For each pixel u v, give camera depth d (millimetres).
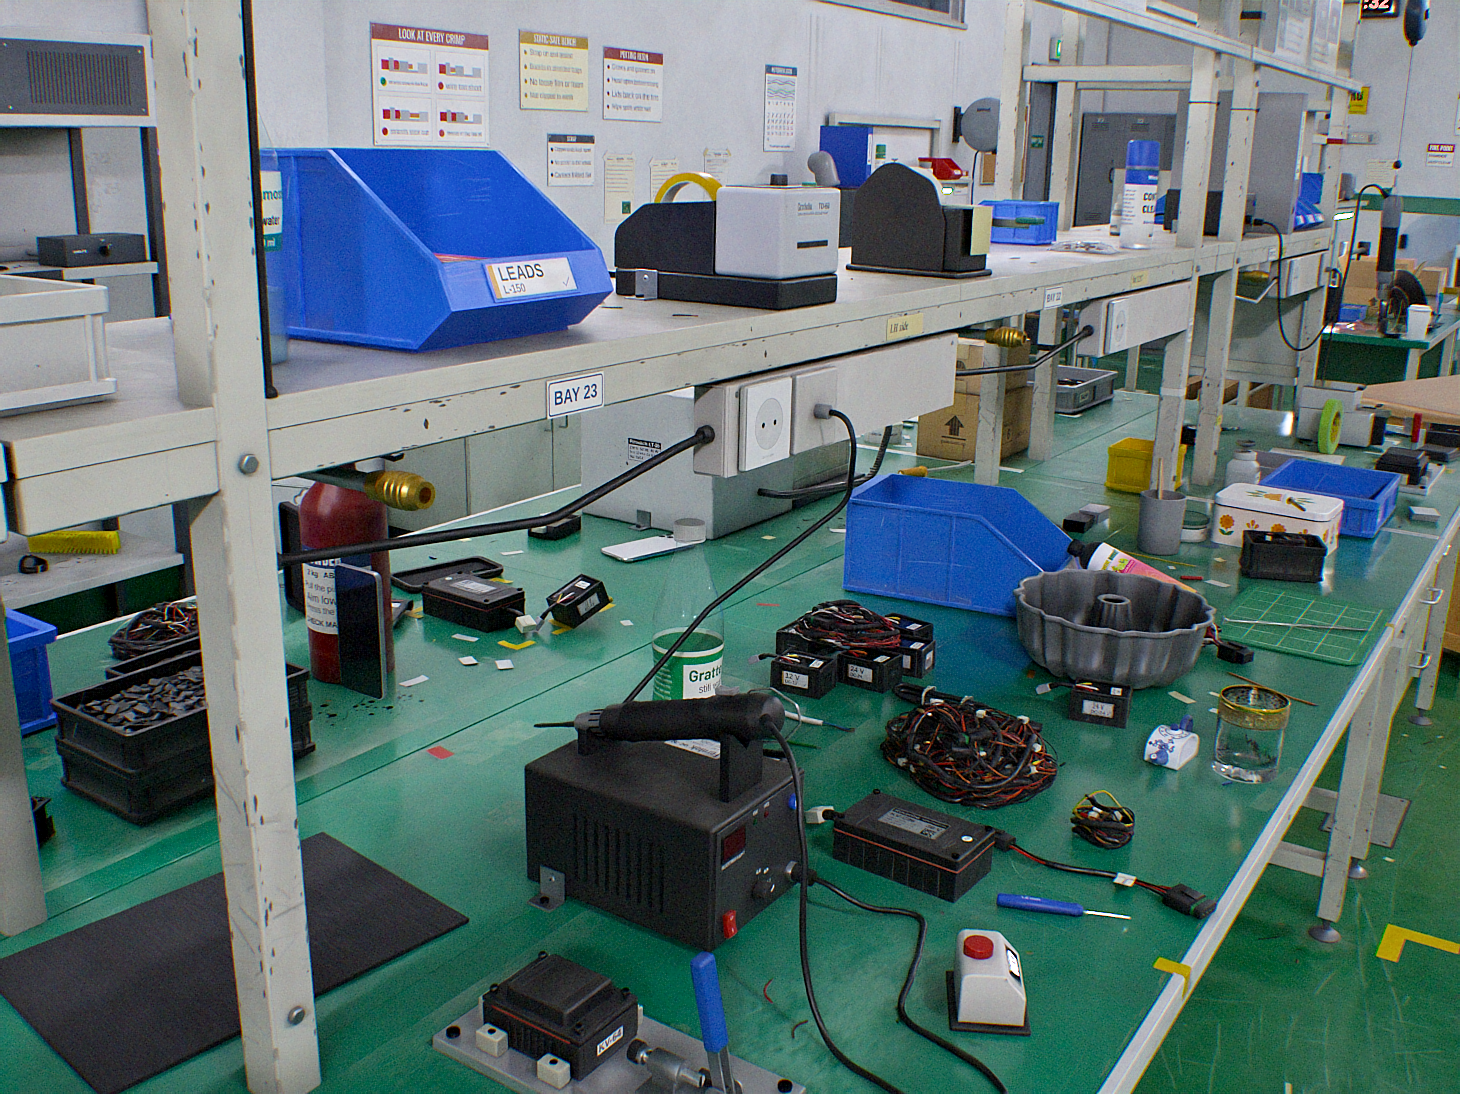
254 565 863
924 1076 1017
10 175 3693
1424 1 2763
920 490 2250
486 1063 1002
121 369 947
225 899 1225
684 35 6155
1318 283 3481
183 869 1281
